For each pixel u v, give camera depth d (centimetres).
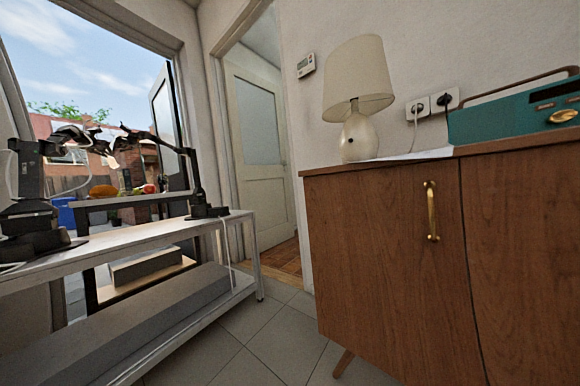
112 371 69.3
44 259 59.9
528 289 34.7
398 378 50.3
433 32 69.4
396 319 48.6
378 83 57.0
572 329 33.1
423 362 46.1
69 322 124.5
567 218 31.6
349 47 59.3
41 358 69.2
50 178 589.2
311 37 100.2
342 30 89.5
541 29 57.1
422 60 71.7
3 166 95.4
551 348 34.6
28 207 67.4
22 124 109.2
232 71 181.6
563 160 31.2
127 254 67.4
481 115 48.2
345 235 55.1
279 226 223.1
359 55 58.0
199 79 170.7
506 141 33.1
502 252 35.7
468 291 39.2
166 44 163.7
